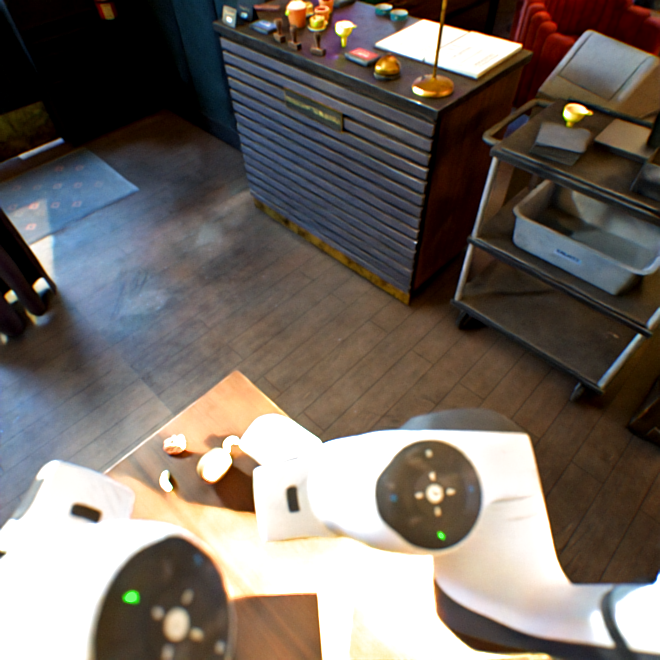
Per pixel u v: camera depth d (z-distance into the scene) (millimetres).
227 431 725
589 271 1439
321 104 1683
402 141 1544
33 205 2631
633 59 1730
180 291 2184
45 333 2046
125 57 2954
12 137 2875
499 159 1364
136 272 2273
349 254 2133
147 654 182
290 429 481
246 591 587
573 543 1456
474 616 333
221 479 678
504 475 339
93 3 2675
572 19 2772
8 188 2742
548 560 345
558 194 1669
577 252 1424
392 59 1444
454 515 294
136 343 1998
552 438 1676
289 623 564
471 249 1659
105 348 1985
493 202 2543
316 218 2153
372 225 1890
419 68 1521
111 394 1841
